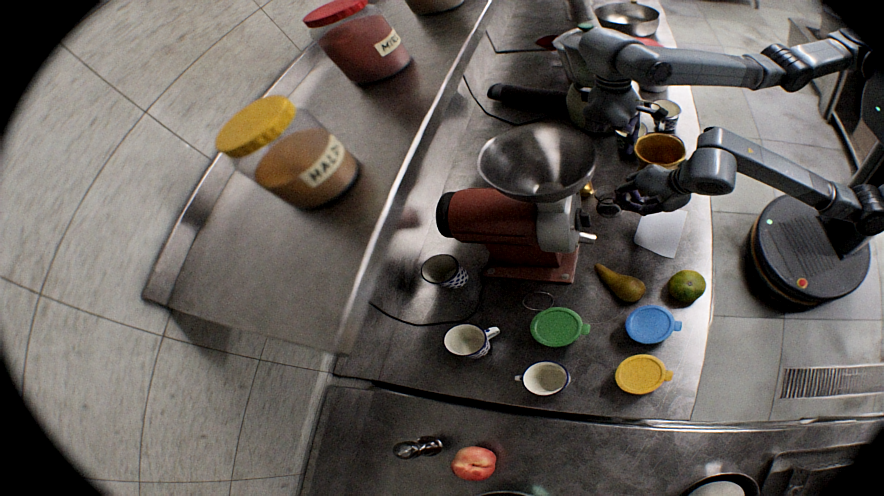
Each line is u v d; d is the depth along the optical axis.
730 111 1.951
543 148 0.644
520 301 0.917
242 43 0.498
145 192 0.421
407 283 1.010
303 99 0.583
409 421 0.844
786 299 1.322
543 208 0.688
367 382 0.929
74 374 0.312
